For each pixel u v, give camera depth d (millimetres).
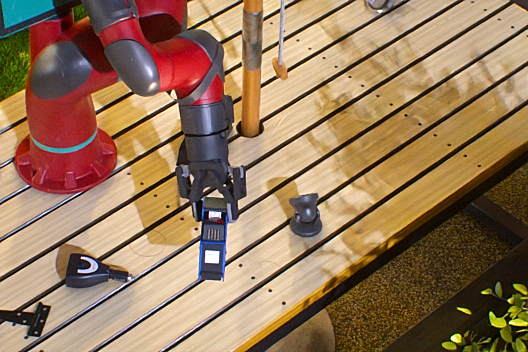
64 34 2607
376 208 2821
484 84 3098
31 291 2641
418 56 3161
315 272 2693
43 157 2813
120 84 3070
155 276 2676
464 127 2996
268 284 2669
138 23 2367
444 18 3262
